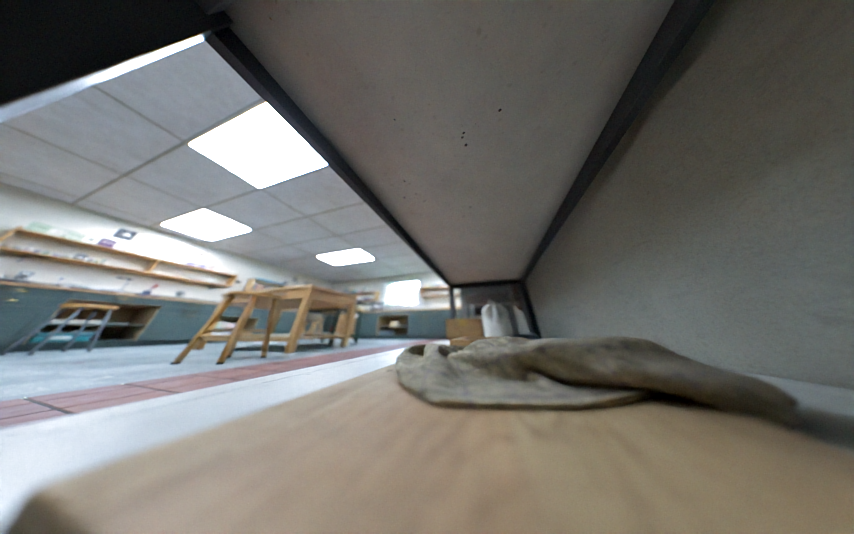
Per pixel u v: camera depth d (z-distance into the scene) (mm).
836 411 126
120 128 1532
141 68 1185
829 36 166
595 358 139
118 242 2582
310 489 56
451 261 1088
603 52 272
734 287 257
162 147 1691
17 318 1794
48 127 1521
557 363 148
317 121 358
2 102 110
